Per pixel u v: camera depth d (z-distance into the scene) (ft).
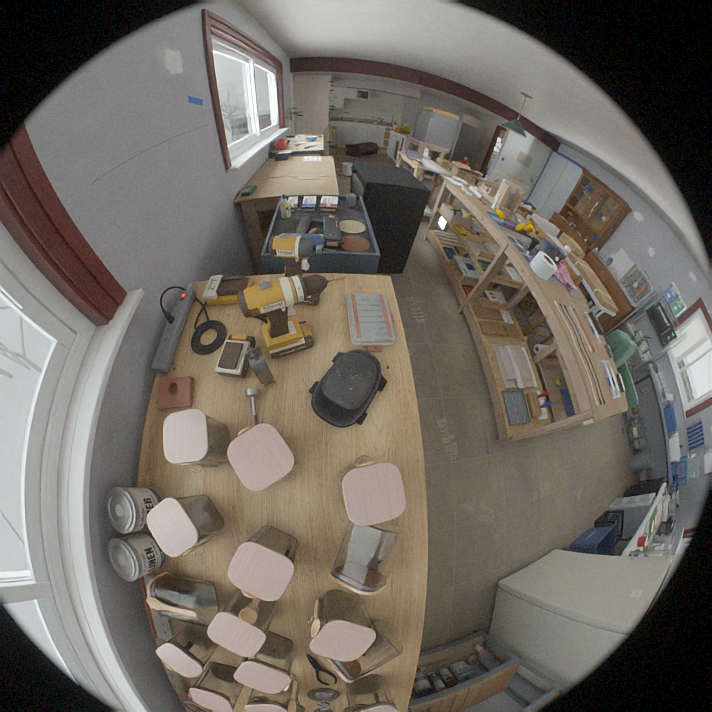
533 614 1.446
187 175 1.830
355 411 1.610
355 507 1.095
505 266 4.860
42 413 0.729
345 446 1.658
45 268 0.593
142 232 1.454
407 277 6.424
